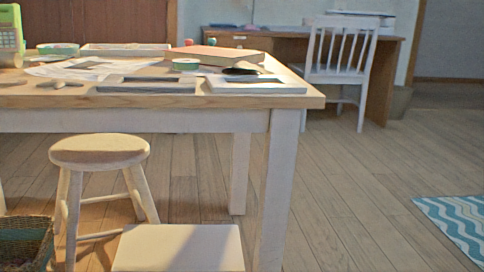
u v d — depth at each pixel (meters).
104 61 1.252
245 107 0.894
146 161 2.279
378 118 3.047
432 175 2.206
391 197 1.948
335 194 1.966
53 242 1.341
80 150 1.316
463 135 2.895
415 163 2.365
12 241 1.368
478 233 1.639
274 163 0.976
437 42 4.628
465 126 3.112
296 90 0.916
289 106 0.902
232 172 1.672
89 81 0.976
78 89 0.895
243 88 0.898
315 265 1.433
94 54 1.347
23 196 1.840
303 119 2.800
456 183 2.113
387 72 2.901
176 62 1.109
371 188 2.037
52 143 2.494
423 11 3.154
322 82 2.745
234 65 1.133
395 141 2.725
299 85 0.931
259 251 1.077
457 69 4.781
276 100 0.894
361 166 2.302
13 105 0.847
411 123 3.138
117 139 1.422
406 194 1.981
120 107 0.871
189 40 1.410
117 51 1.353
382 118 2.984
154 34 2.491
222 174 2.148
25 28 2.406
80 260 1.414
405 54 3.292
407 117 3.296
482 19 4.561
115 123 0.924
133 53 1.362
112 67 1.156
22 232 1.363
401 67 3.333
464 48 4.684
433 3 4.444
